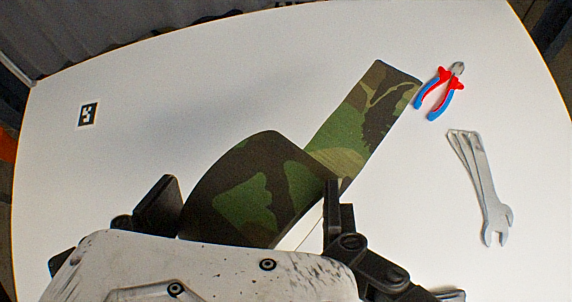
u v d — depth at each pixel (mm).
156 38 715
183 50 686
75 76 696
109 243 82
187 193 540
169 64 672
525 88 583
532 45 638
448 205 495
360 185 527
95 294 59
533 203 470
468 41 648
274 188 145
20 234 499
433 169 527
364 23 682
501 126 549
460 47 641
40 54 628
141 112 622
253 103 610
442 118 568
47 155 595
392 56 637
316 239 492
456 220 481
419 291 86
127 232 89
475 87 593
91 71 695
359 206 511
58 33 598
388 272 93
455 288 427
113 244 82
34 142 616
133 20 668
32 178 569
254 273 75
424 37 657
